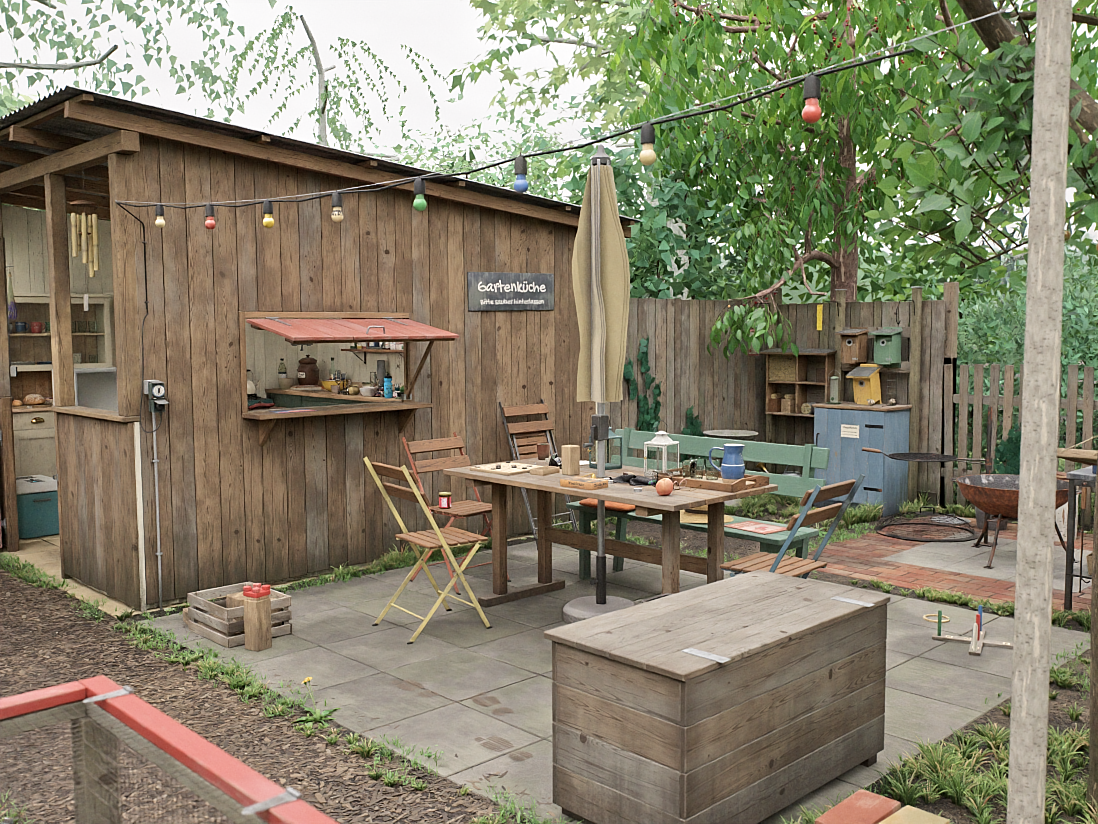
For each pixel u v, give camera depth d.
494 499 5.571
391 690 4.277
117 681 4.411
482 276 6.947
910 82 7.765
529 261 7.251
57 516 7.517
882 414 8.010
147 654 4.772
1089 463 3.911
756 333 7.873
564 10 15.938
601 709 2.996
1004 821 3.133
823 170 8.298
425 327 6.304
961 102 2.753
